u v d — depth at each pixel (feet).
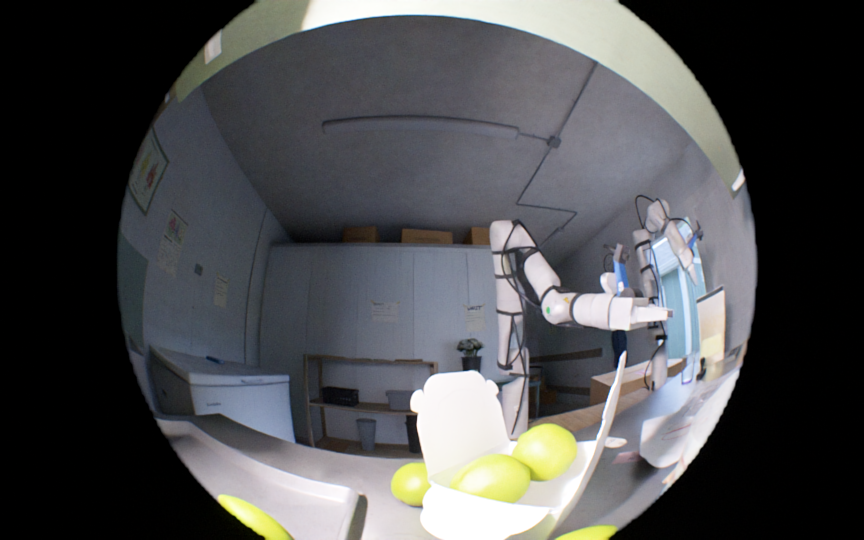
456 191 8.609
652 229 2.285
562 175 7.447
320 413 7.113
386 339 8.452
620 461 0.622
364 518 0.499
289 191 7.856
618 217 9.506
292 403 7.182
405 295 9.024
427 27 3.064
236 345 6.163
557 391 13.795
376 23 2.834
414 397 0.661
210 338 4.738
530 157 6.818
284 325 8.144
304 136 5.616
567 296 1.818
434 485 0.483
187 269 3.902
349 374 7.895
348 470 0.951
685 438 0.360
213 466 0.347
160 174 2.122
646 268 2.665
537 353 17.433
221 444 0.556
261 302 8.321
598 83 3.725
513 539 0.293
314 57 3.329
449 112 5.401
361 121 5.297
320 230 10.798
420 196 8.857
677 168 5.119
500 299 2.613
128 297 1.134
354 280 9.014
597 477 0.587
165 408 1.326
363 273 9.132
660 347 2.232
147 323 1.912
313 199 8.529
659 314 0.929
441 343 8.588
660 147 4.907
